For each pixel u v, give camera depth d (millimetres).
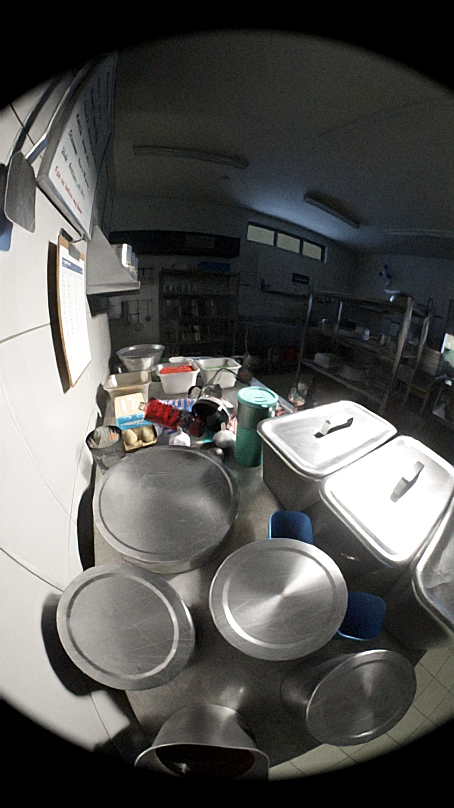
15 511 124
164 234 2192
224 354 3789
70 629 70
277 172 1451
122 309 2699
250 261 3192
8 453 141
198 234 2382
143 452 427
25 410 195
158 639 92
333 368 2240
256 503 411
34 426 215
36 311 221
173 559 233
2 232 80
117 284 553
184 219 2399
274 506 406
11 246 109
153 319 2998
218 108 478
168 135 753
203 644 160
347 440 379
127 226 2100
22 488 152
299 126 637
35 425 219
